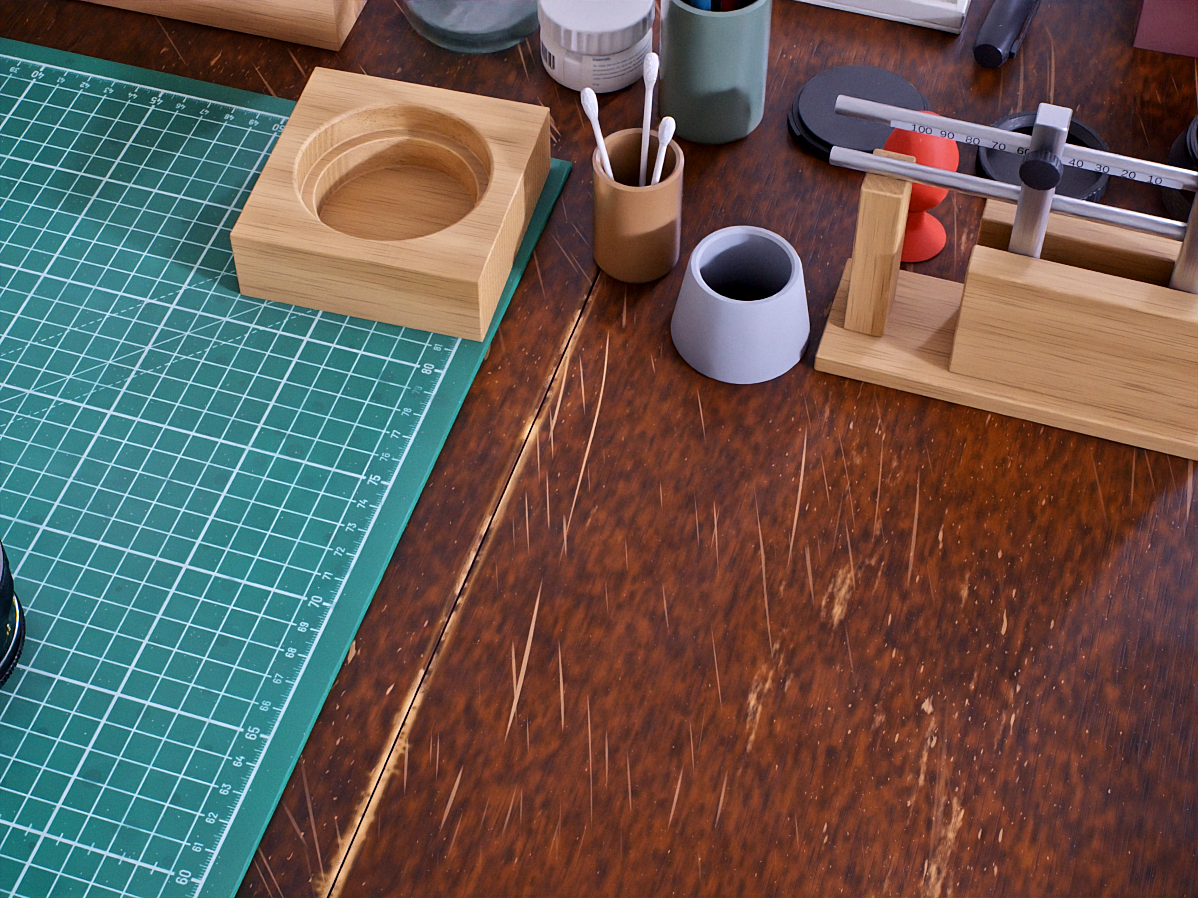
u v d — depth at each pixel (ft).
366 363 2.418
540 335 2.457
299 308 2.470
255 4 2.732
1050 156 2.140
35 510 2.291
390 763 2.112
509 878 2.035
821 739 2.129
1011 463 2.343
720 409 2.390
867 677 2.173
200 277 2.500
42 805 2.071
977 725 2.138
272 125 2.658
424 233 2.525
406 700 2.157
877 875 2.036
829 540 2.279
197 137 2.645
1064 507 2.306
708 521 2.294
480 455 2.350
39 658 2.175
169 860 2.035
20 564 2.247
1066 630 2.208
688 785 2.097
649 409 2.390
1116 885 2.029
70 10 2.809
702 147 2.647
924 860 2.046
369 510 2.291
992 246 2.332
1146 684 2.167
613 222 2.435
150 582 2.233
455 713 2.147
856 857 2.048
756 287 2.493
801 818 2.074
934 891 2.026
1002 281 2.257
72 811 2.067
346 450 2.341
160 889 2.016
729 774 2.104
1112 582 2.245
